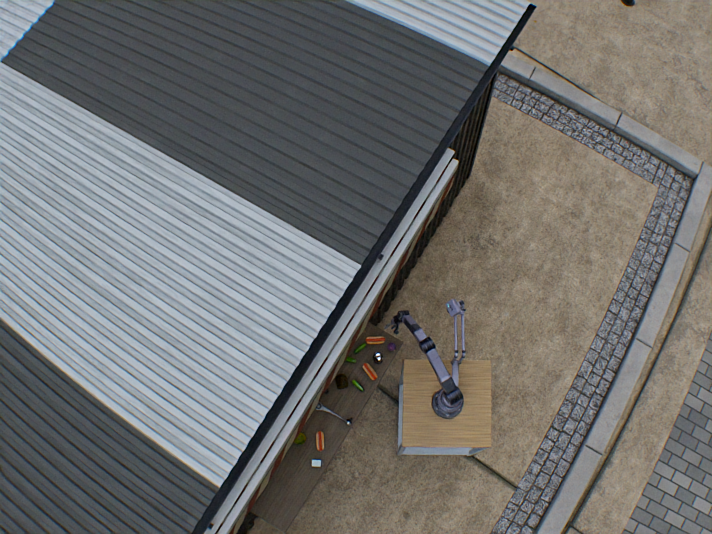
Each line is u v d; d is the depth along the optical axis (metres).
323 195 3.210
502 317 5.414
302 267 3.090
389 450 5.082
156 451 2.812
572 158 5.892
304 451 4.171
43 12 3.820
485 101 4.522
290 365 2.928
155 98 3.393
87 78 3.457
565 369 5.256
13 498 2.726
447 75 3.416
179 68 3.456
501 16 3.575
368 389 4.297
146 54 3.497
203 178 3.249
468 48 3.478
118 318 3.012
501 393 5.208
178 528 2.689
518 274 5.533
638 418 5.097
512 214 5.714
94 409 2.859
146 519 2.715
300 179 3.235
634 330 5.344
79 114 3.376
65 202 3.200
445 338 5.368
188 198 3.196
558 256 5.579
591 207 5.726
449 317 5.424
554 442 5.061
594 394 5.176
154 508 2.722
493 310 5.435
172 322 3.012
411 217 3.316
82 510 2.704
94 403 2.886
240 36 3.540
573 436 5.069
